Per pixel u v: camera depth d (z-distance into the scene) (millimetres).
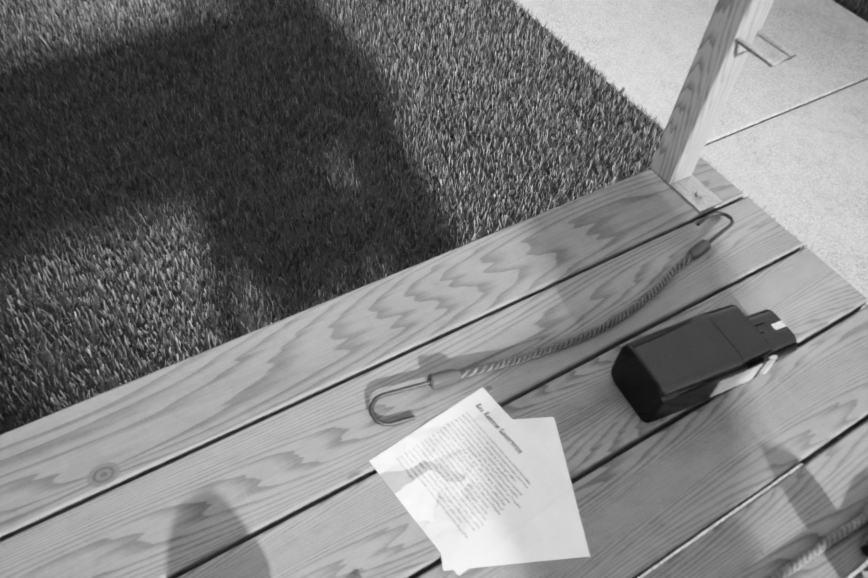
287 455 654
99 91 2269
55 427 649
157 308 1812
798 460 701
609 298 802
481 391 713
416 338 745
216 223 2002
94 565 581
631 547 632
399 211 2073
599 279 817
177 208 2022
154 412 667
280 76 2404
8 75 2277
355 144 2243
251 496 628
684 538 642
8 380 1646
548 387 724
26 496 609
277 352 719
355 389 702
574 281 812
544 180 2227
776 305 818
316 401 690
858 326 811
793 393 747
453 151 2269
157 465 641
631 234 866
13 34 2381
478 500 643
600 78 2549
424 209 2110
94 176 2067
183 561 589
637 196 907
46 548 586
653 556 629
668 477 676
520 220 2082
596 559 622
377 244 2010
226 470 640
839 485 687
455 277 799
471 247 829
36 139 2136
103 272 1842
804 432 720
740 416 724
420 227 2065
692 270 839
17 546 584
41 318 1763
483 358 737
